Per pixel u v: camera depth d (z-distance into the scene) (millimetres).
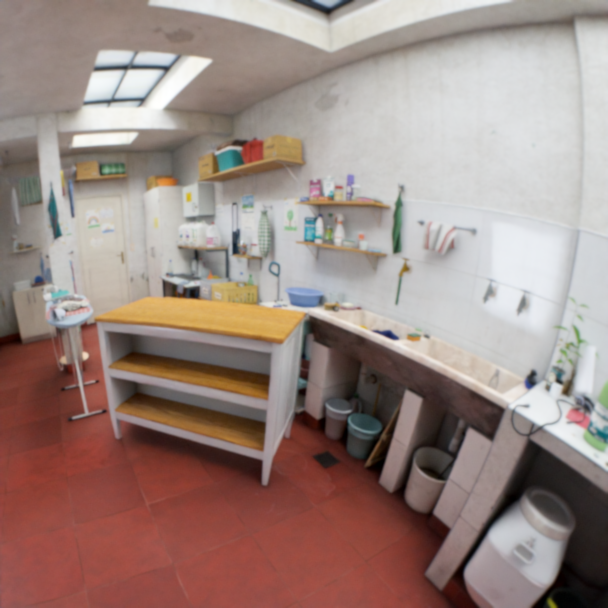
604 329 744
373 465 2149
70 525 1839
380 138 1617
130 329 2027
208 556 1644
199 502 1973
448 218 1421
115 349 2298
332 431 2401
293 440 2454
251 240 3409
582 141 552
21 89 1772
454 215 1378
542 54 480
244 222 3428
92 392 3280
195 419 2255
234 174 3076
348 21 1177
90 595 1461
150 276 5369
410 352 1522
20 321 4717
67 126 2510
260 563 1586
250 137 2849
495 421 1160
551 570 764
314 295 2473
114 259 5231
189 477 2166
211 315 1974
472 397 1242
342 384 2444
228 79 2049
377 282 2081
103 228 4923
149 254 5160
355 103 1654
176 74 2231
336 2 1137
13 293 4488
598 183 554
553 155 721
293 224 2721
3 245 4419
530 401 926
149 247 5080
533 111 699
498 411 1121
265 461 1969
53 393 3315
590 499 895
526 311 1154
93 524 1847
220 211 3833
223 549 1676
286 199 2694
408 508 1782
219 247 3831
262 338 1627
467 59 843
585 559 901
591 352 777
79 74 1755
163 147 4376
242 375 2026
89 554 1668
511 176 977
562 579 952
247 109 2719
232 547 1683
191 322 1854
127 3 1005
